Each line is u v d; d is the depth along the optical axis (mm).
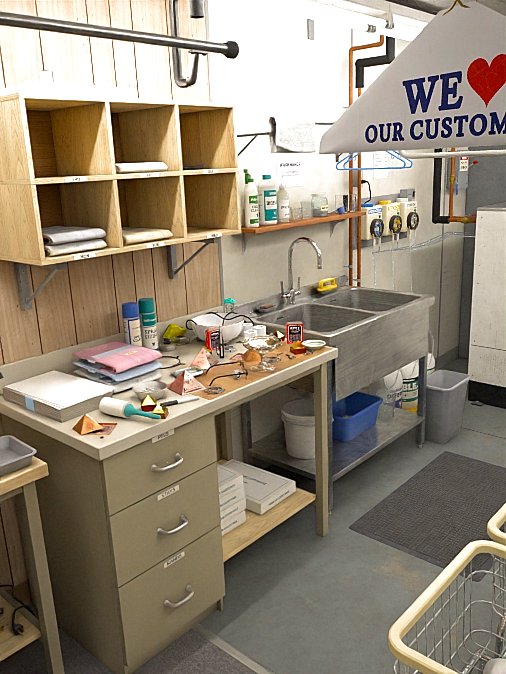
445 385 3833
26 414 2031
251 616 2339
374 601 2389
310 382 2891
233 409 3204
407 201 3998
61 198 2289
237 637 2239
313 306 3319
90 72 2314
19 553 2406
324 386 2624
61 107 2109
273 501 2687
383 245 4049
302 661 2118
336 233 3639
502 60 545
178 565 2130
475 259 4016
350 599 2406
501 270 3920
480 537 2746
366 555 2668
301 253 3423
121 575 1945
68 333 2417
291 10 2237
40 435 2057
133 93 2467
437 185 4232
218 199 2570
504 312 3969
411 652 1263
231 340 2771
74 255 1994
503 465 3378
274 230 3226
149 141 2333
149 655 2150
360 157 3530
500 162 4600
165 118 2246
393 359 3162
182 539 2125
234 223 2541
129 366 2186
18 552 2402
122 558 1937
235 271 3057
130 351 2300
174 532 2029
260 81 2982
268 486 2762
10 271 2204
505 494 3080
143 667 2122
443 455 3511
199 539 2189
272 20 2979
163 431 1935
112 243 2140
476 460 3439
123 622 1982
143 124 2334
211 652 2175
